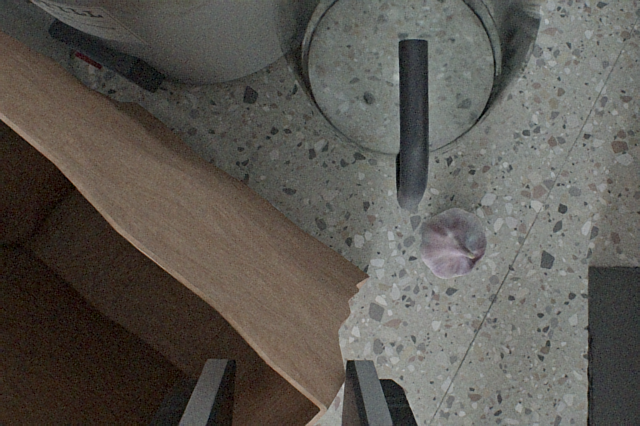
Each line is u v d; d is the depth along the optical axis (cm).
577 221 48.1
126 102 44.5
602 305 44.0
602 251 48.0
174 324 44.7
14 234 40.8
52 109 19.9
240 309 11.7
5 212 38.1
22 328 34.7
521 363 46.5
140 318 44.6
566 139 48.8
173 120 46.6
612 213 48.4
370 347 45.8
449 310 46.5
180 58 39.5
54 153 11.6
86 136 18.7
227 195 29.7
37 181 37.0
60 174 39.3
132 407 35.4
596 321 45.1
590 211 48.3
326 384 12.2
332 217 46.7
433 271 44.6
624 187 48.7
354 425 11.8
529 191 48.1
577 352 46.9
